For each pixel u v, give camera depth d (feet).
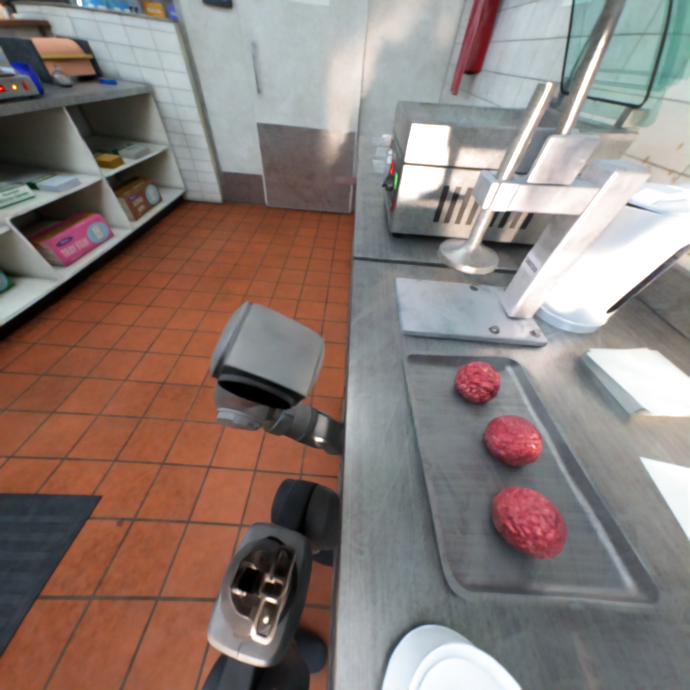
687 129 2.035
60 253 6.026
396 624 0.840
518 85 4.121
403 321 1.710
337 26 6.934
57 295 6.000
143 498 3.569
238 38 7.405
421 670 0.647
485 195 1.271
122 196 7.465
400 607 0.865
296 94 7.833
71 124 5.962
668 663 0.842
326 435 1.409
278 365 0.580
